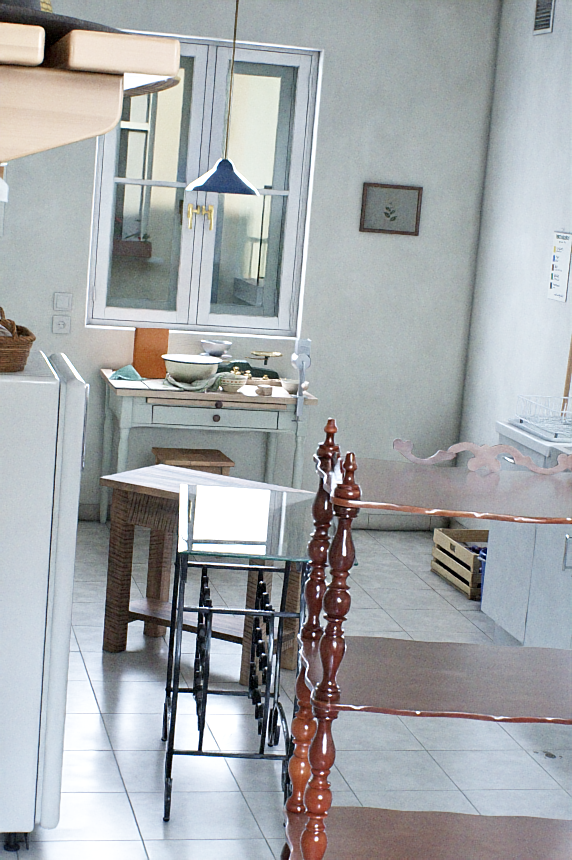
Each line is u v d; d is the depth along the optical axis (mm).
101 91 711
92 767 4736
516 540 5912
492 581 6131
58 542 3979
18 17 743
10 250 7665
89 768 4726
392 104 7948
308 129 7950
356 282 8063
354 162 7956
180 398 7276
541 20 7524
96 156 7682
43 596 3989
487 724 5412
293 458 8147
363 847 3042
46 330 7767
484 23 7979
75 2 7534
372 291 8088
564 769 5043
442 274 8153
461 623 6648
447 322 8202
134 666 5722
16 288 7702
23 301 7720
